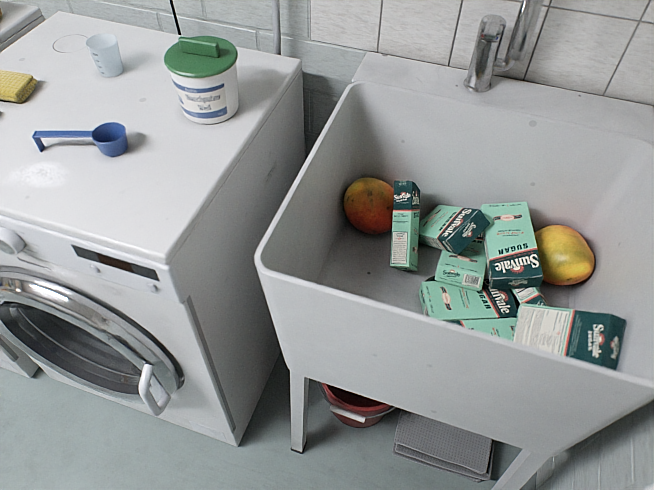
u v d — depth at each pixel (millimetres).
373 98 1016
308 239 945
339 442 1409
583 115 941
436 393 829
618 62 941
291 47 1143
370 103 1026
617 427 893
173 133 911
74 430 1423
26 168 849
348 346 801
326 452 1392
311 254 987
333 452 1392
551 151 970
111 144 842
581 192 1010
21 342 1162
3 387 1499
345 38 1084
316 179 909
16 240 833
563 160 975
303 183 845
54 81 1007
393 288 1069
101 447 1395
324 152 919
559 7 906
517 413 787
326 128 909
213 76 850
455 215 1032
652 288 743
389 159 1107
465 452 1321
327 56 1130
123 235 761
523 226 992
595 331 784
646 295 754
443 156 1057
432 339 695
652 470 743
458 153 1040
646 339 715
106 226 772
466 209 1022
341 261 1112
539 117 936
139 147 886
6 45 1141
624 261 866
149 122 930
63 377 1444
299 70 1070
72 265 855
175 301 826
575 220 1060
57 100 968
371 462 1377
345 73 1147
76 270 865
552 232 1023
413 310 1035
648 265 777
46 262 891
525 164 1008
